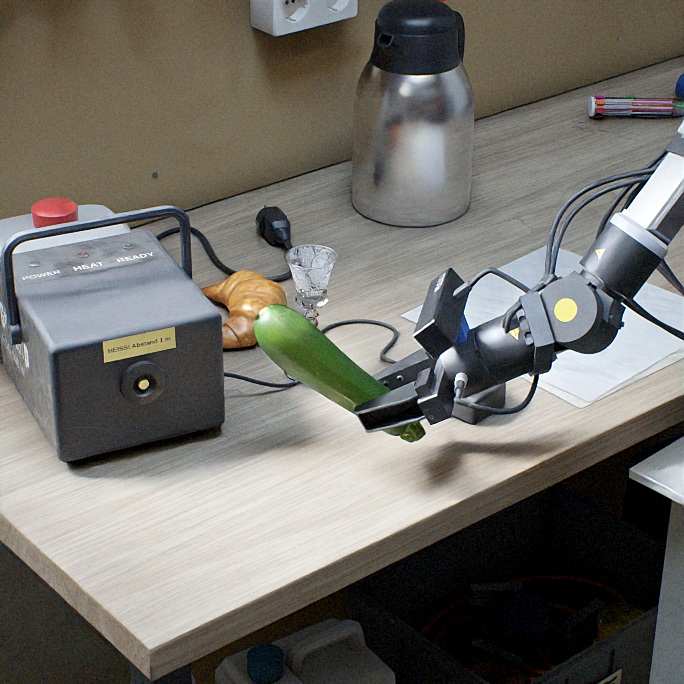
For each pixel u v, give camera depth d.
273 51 2.118
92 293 1.628
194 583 1.460
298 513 1.553
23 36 1.882
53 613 2.269
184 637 1.404
